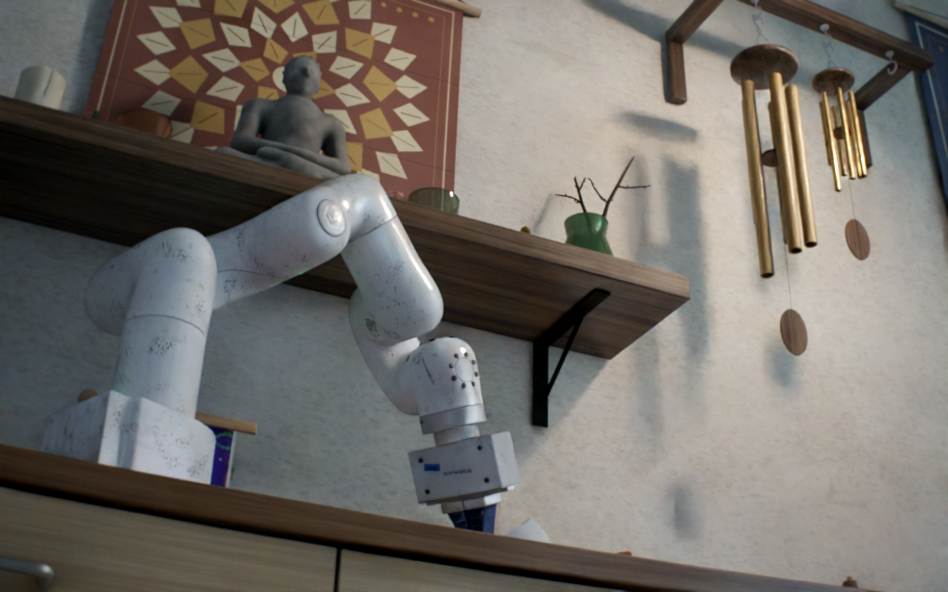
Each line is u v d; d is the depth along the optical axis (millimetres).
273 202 1451
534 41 2044
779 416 1913
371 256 1355
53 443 1022
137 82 1660
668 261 1954
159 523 939
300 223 1271
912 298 2178
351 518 999
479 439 1364
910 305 2167
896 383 2062
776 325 1996
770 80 1918
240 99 1719
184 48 1722
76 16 1679
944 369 2133
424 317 1368
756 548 1780
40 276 1491
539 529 1267
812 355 2003
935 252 2266
